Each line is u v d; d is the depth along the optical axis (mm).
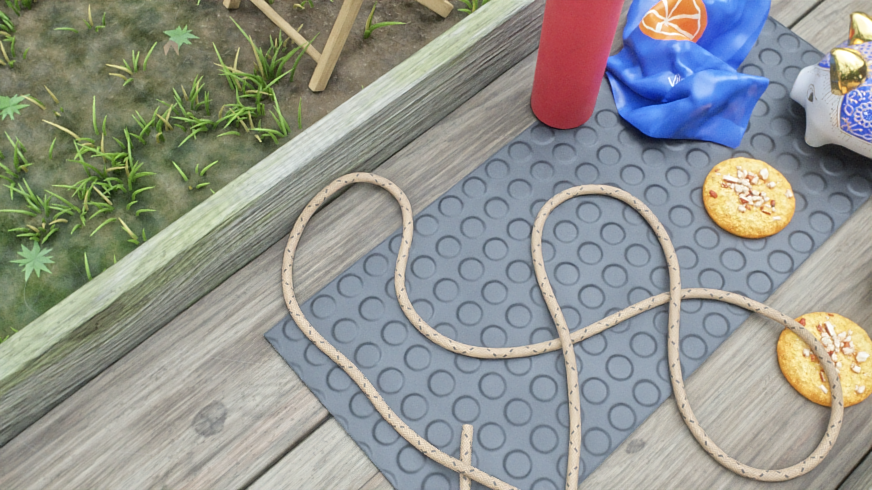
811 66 652
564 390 572
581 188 637
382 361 581
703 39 673
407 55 1495
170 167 1386
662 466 551
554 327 593
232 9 1545
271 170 580
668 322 586
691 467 551
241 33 1518
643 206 629
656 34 647
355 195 646
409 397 570
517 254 619
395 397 570
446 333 591
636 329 592
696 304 601
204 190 1366
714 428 563
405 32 1520
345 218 637
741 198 623
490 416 563
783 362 577
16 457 554
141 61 1489
